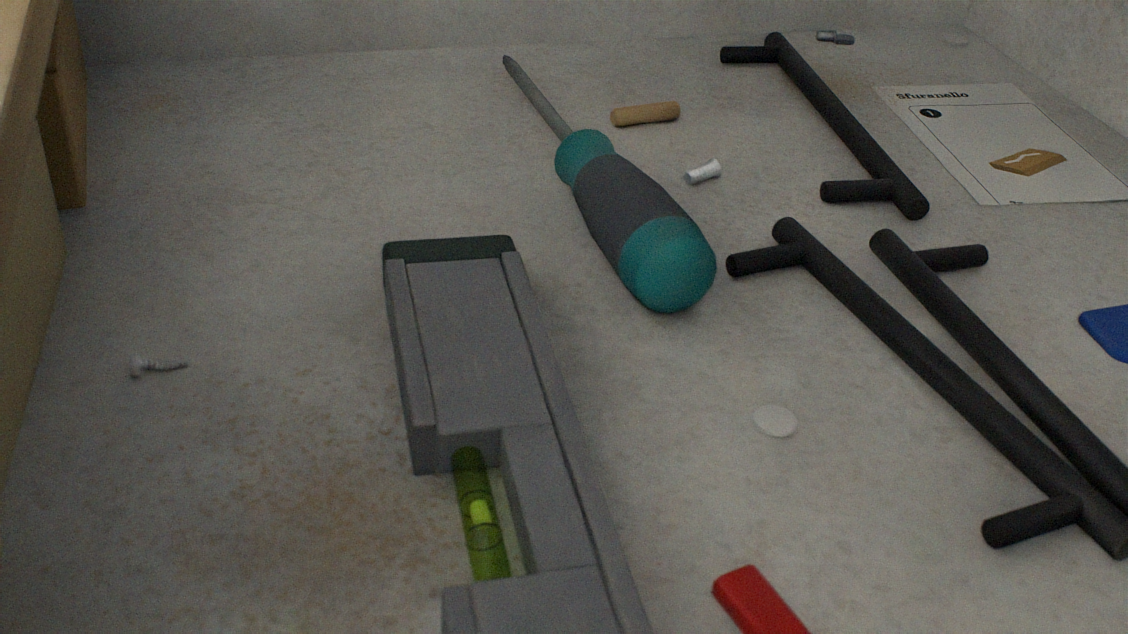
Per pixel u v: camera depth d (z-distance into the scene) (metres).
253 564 0.264
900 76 0.528
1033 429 0.324
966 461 0.311
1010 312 0.372
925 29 0.580
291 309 0.347
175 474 0.286
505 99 0.479
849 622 0.262
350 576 0.263
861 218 0.417
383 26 0.507
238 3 0.484
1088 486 0.291
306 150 0.431
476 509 0.265
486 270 0.343
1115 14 0.489
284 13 0.492
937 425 0.322
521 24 0.525
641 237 0.344
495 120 0.462
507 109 0.472
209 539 0.270
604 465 0.300
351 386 0.319
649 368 0.335
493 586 0.243
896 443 0.315
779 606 0.256
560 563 0.250
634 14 0.537
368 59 0.504
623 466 0.300
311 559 0.267
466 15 0.515
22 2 0.295
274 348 0.331
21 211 0.311
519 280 0.336
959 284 0.384
